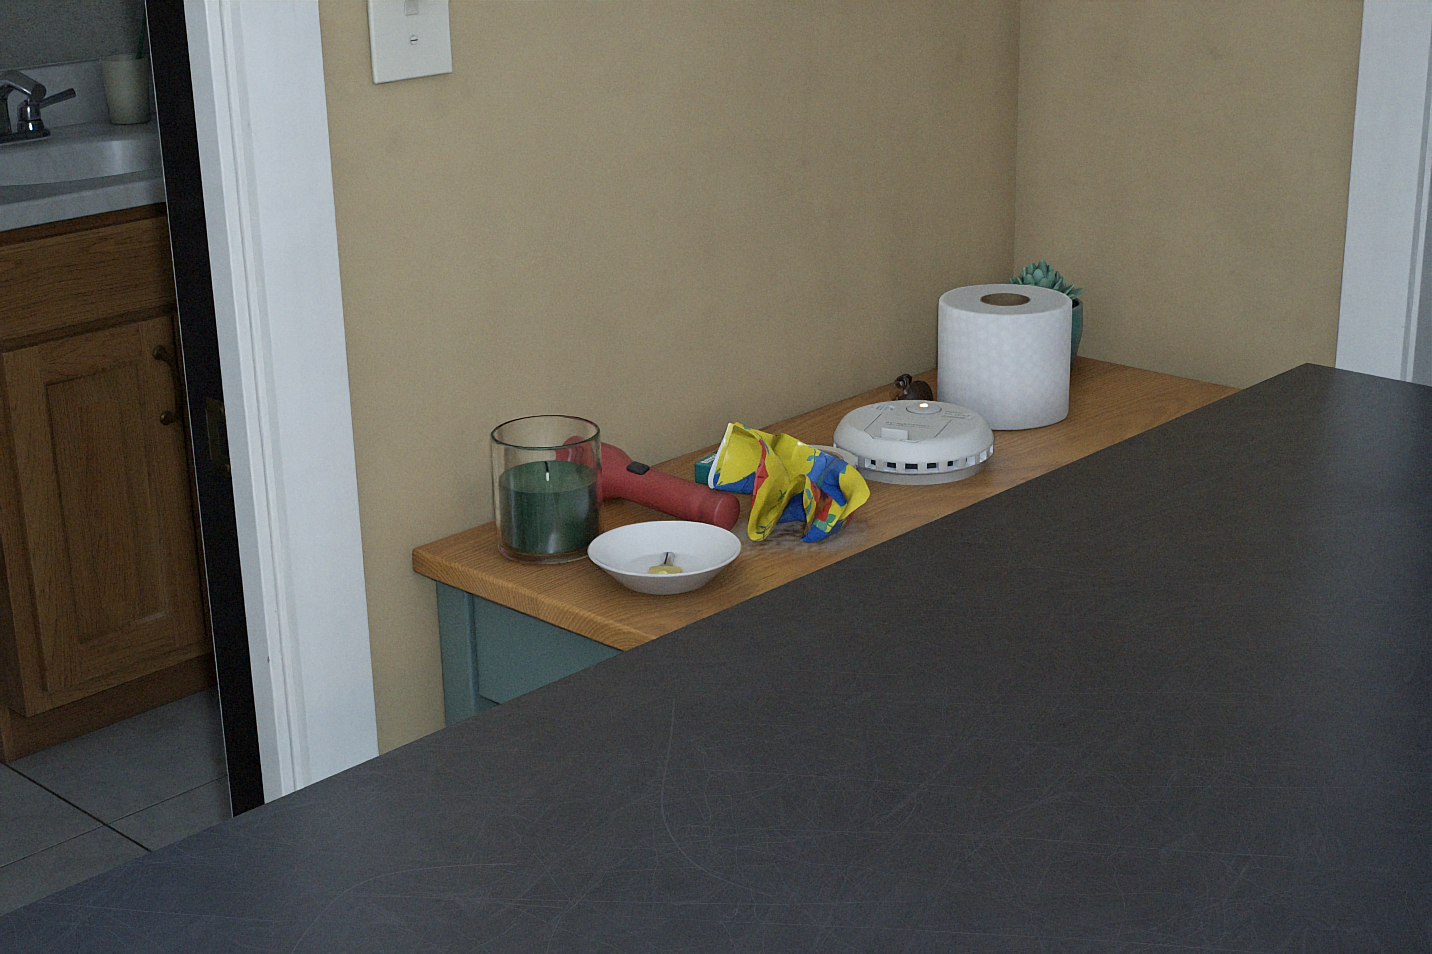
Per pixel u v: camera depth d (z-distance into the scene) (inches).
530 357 63.58
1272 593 48.27
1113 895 35.70
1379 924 34.65
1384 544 51.08
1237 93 72.62
